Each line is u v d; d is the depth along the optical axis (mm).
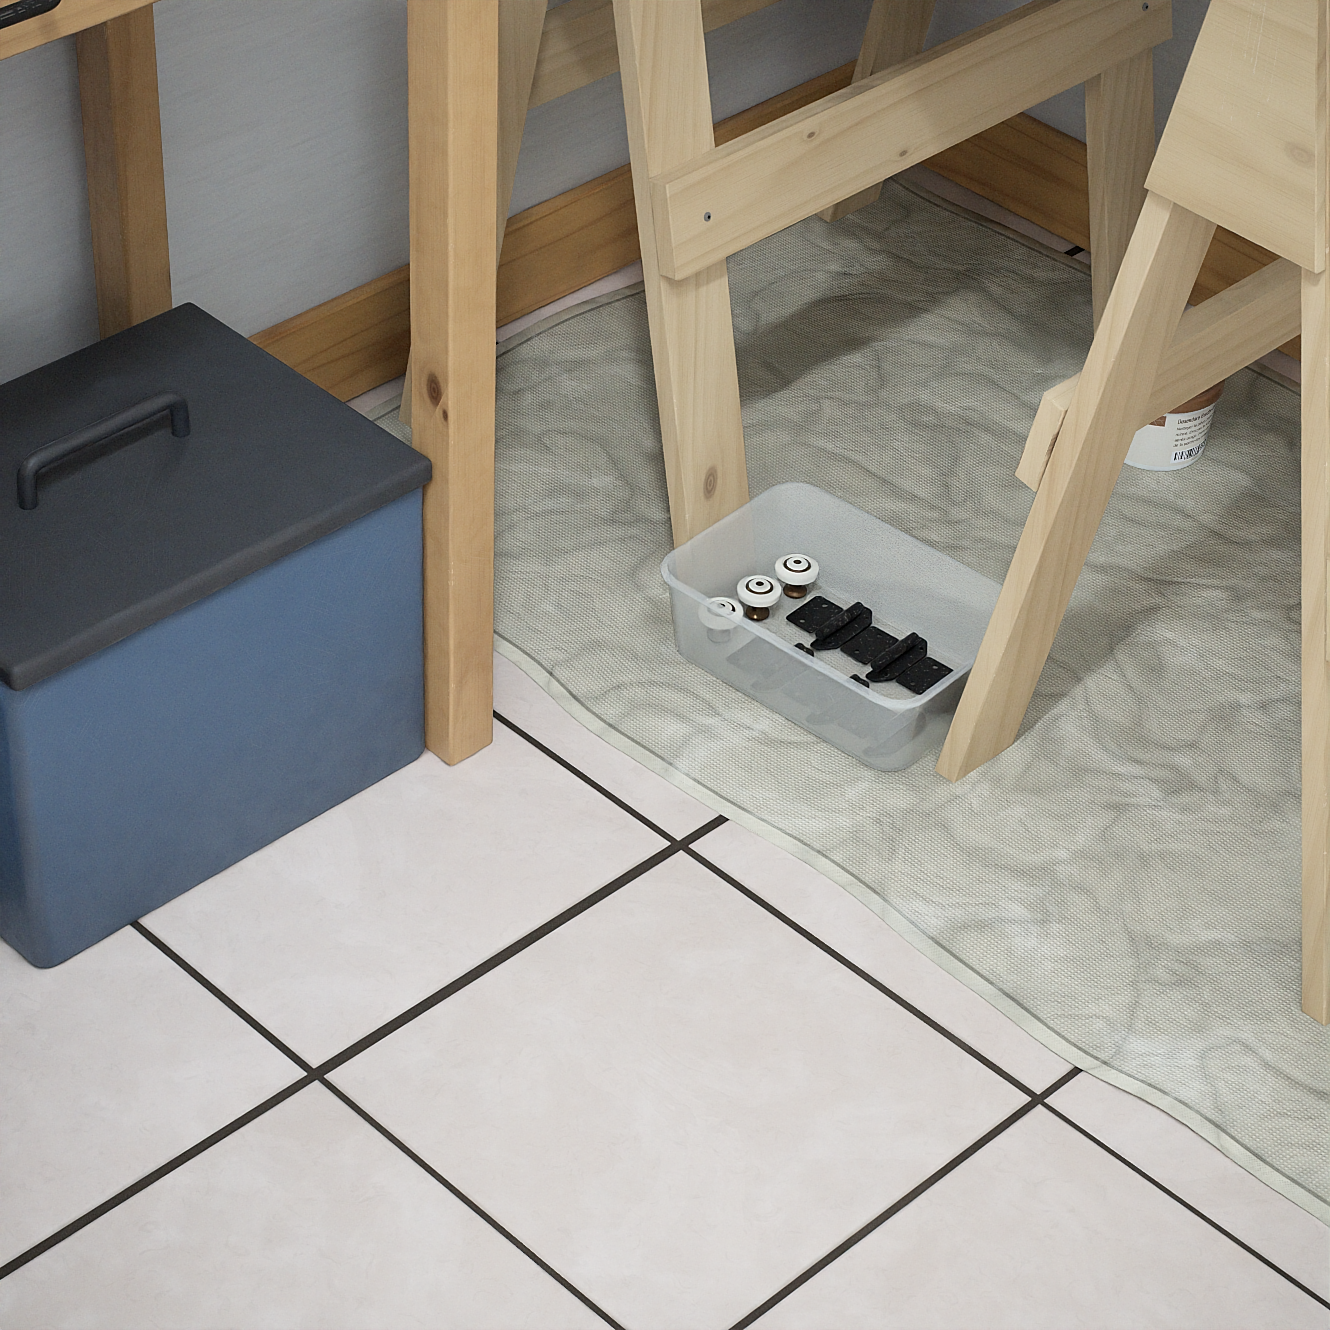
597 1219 1917
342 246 2503
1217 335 2099
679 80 2188
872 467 2527
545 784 2222
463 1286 1873
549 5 2540
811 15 2787
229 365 2152
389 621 2135
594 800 2211
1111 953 2112
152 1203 1912
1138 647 2366
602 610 2374
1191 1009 2074
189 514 2020
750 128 2776
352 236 2506
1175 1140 1986
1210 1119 1996
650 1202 1929
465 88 1908
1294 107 1754
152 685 1995
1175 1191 1953
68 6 1664
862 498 2495
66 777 1979
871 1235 1916
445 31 1878
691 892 2143
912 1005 2070
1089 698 2317
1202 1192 1954
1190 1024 2063
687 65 2189
